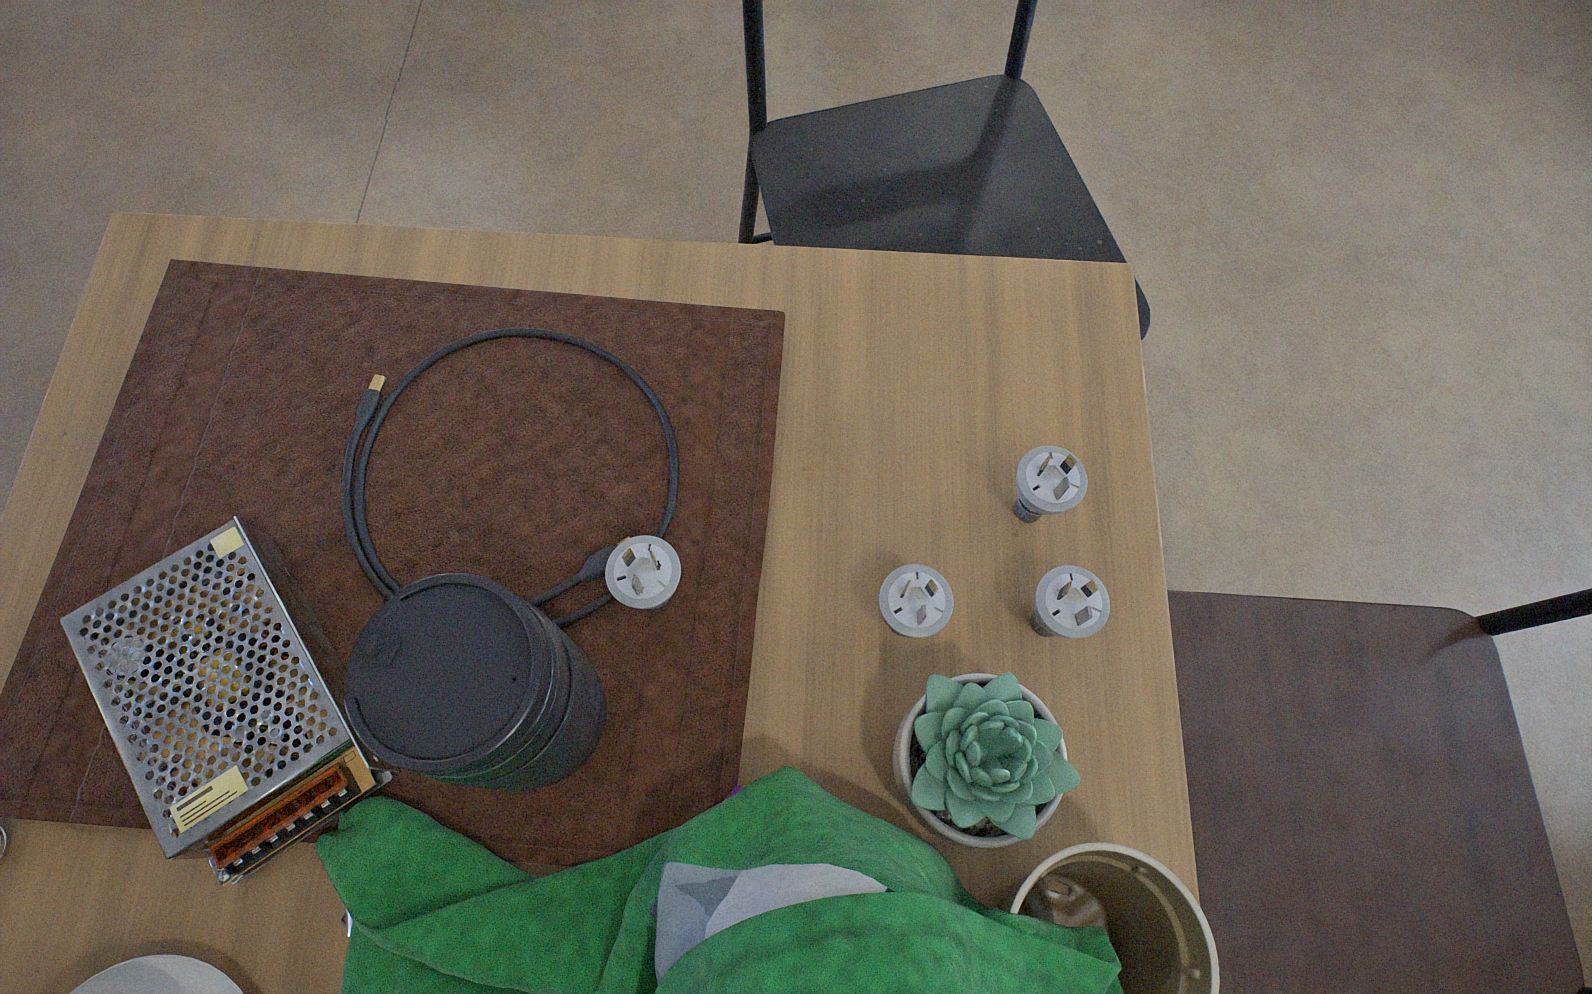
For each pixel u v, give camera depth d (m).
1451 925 0.743
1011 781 0.404
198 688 0.466
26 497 0.533
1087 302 0.601
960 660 0.516
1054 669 0.516
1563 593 1.319
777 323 0.584
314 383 0.559
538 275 0.596
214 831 0.431
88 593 0.510
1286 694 0.805
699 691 0.501
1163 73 1.640
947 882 0.409
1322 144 1.594
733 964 0.342
